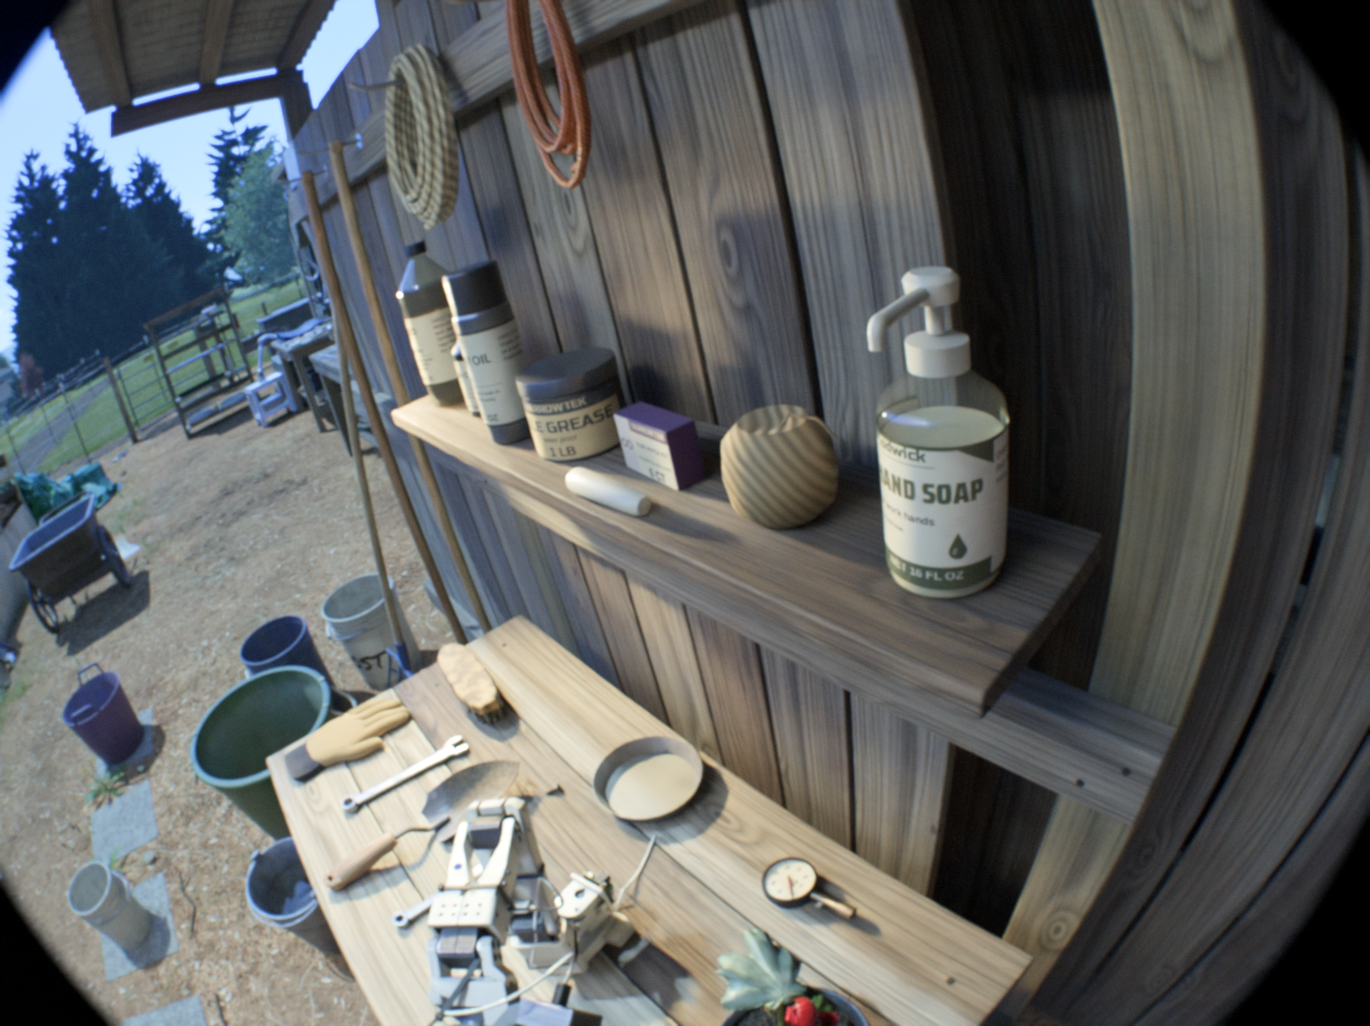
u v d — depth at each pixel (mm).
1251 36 260
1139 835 647
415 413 986
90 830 1817
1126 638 419
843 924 605
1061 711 456
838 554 464
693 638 973
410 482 1967
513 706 1029
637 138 596
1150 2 220
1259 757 477
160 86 1347
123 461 7969
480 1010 346
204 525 4595
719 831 757
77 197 43544
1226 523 325
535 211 790
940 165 401
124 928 1312
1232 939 529
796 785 924
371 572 3360
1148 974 679
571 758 911
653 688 1169
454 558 1389
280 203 25483
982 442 344
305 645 2272
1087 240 474
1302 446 374
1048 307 534
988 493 359
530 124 579
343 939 659
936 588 390
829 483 487
